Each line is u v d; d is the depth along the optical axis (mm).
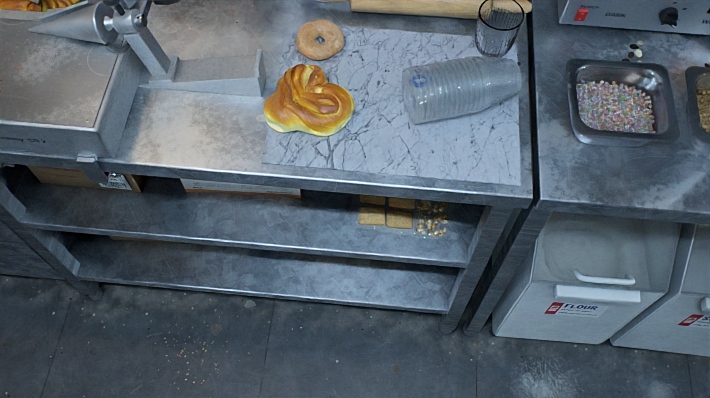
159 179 1504
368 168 1089
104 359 1838
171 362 1835
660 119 1089
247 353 1849
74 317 1894
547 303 1518
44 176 1462
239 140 1117
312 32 1199
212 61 1153
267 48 1213
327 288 1731
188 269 1753
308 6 1263
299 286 1733
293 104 1093
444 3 1208
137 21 1040
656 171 1094
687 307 1464
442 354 1851
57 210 1465
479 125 1132
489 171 1088
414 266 1762
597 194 1072
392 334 1877
